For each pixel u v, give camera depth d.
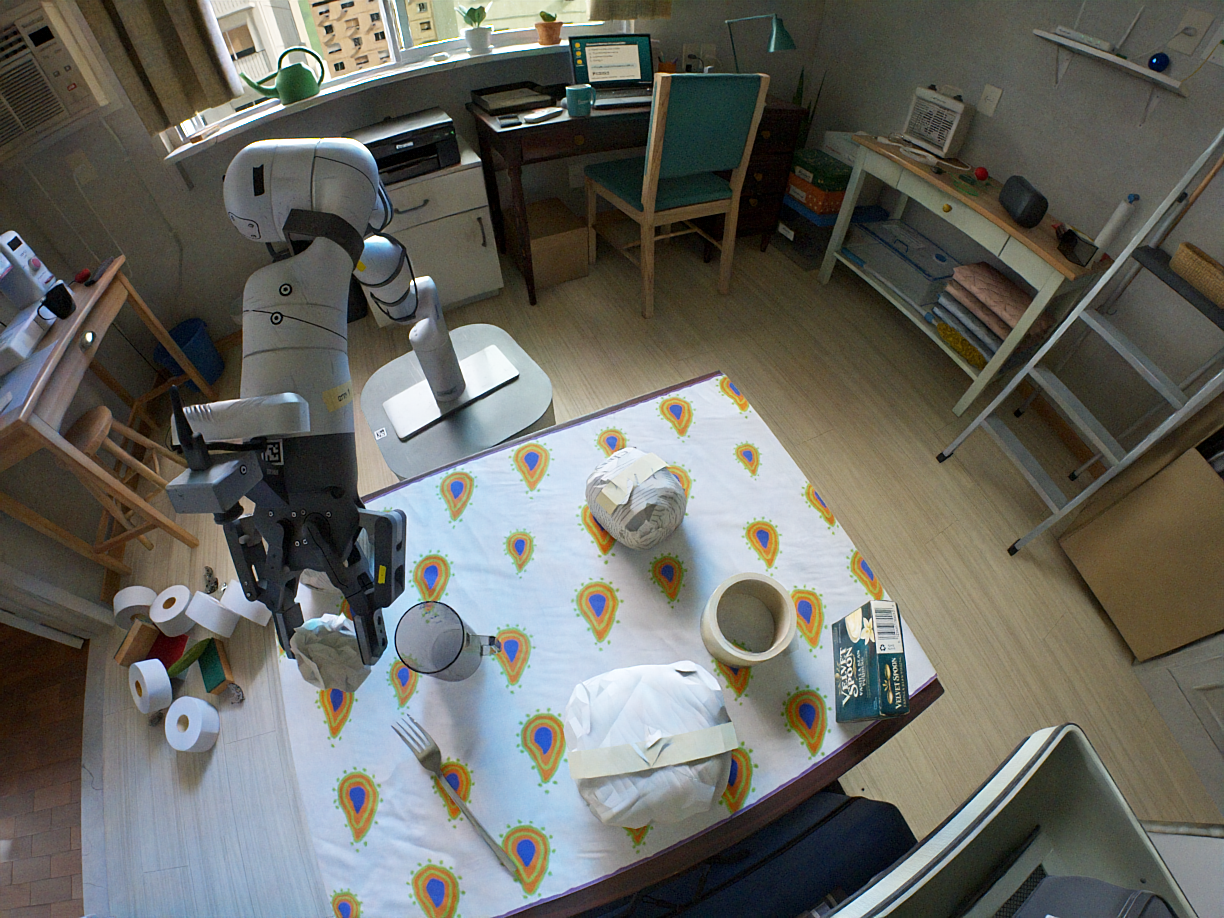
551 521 0.530
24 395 0.618
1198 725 0.648
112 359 1.322
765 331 1.714
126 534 1.010
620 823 0.308
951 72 1.207
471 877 0.314
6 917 0.449
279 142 0.206
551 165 1.864
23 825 0.602
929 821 0.757
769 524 0.522
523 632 0.456
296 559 0.251
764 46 1.654
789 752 0.377
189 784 0.786
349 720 0.395
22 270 0.694
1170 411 0.940
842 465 1.352
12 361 0.666
